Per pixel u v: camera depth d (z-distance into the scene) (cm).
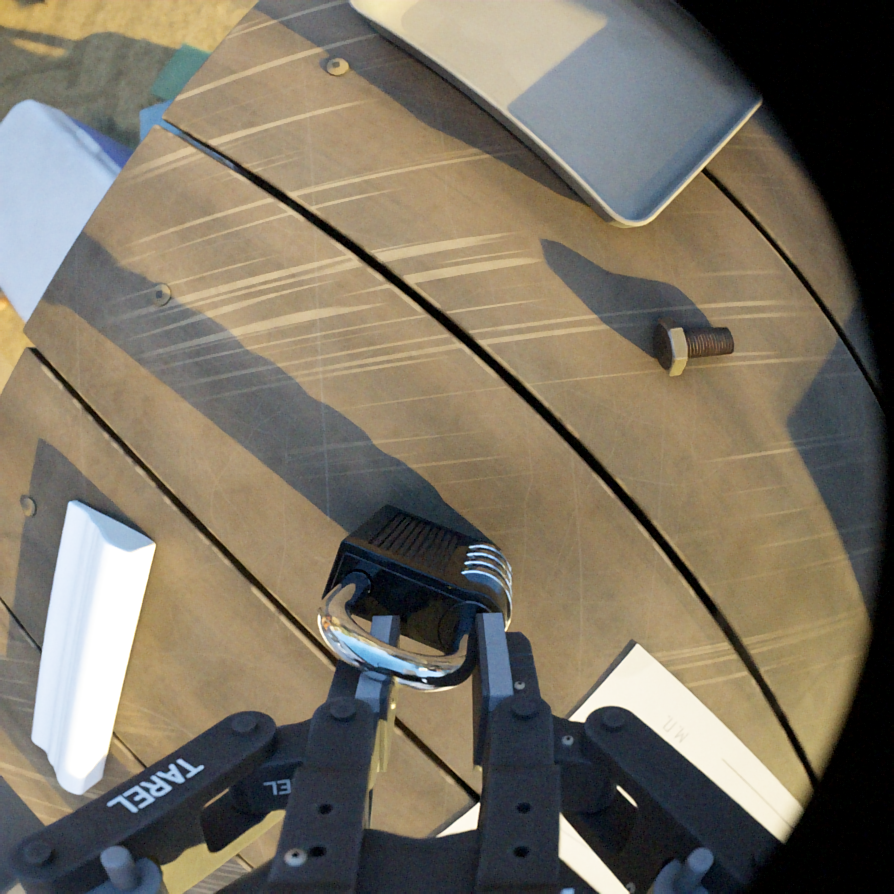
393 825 23.0
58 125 79.5
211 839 10.5
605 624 18.4
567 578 18.9
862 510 12.3
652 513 17.2
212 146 22.5
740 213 13.7
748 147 12.6
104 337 25.8
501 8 15.8
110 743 29.3
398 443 21.1
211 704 26.0
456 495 20.4
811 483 13.7
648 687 17.6
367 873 7.3
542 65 15.8
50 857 7.9
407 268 20.0
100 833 8.6
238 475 23.9
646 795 6.9
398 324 20.4
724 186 13.8
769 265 13.5
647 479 17.2
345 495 22.2
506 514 19.7
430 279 19.7
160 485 26.0
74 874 7.8
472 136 18.0
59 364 27.1
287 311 22.1
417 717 22.0
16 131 82.0
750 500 15.3
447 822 21.9
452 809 21.7
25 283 84.0
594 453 18.1
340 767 9.1
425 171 19.1
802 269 12.6
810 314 12.8
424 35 17.5
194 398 24.3
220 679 25.6
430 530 20.0
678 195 14.8
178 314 24.1
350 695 12.4
